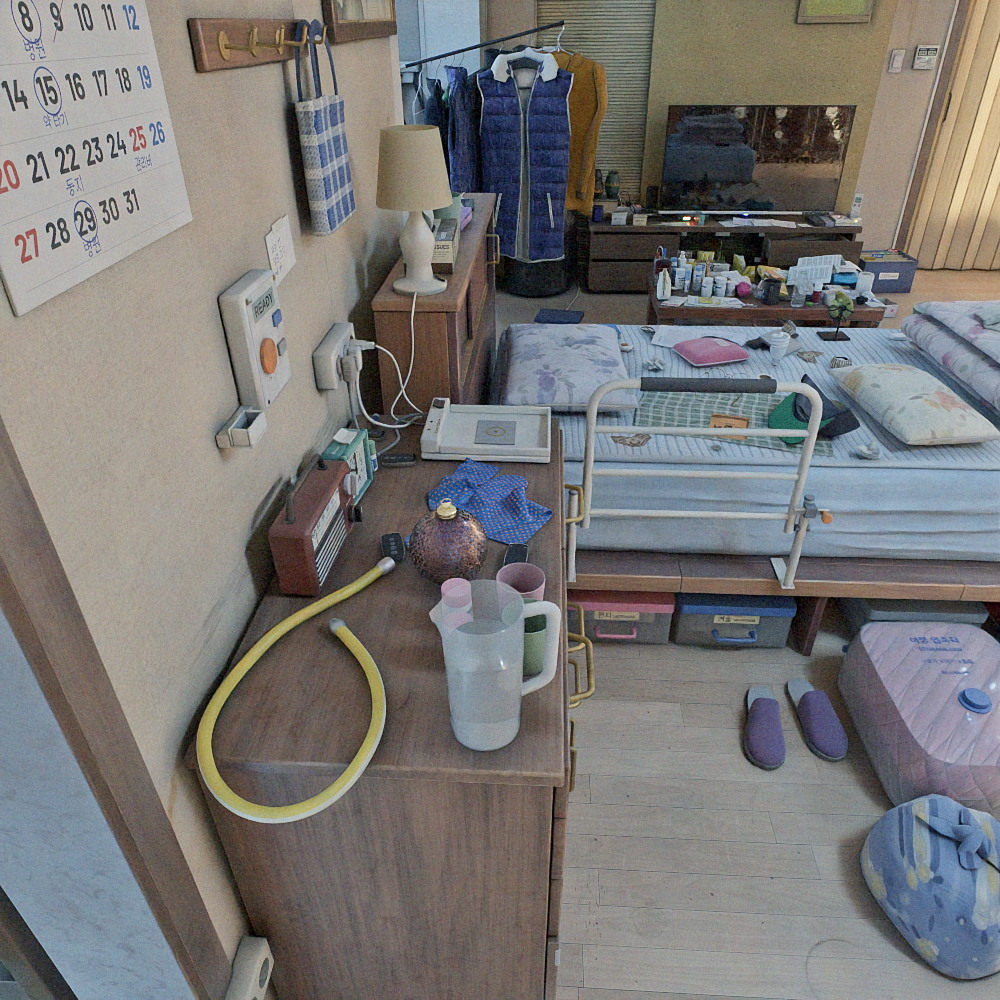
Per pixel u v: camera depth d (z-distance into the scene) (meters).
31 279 0.602
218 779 0.833
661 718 1.834
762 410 2.052
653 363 2.281
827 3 4.088
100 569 0.716
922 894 1.319
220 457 0.979
